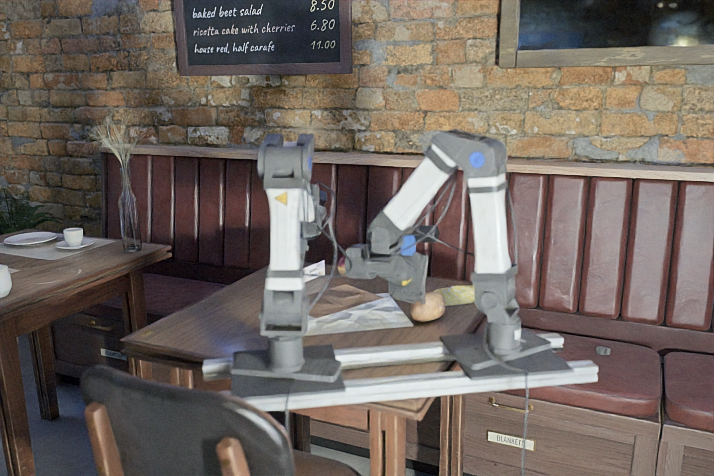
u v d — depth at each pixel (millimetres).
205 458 1014
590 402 1777
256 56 2619
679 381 1808
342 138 2605
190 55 2752
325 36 2473
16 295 1707
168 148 2808
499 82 2292
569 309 2175
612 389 1766
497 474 1981
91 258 2053
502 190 1169
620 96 2143
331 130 2627
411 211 1232
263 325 1139
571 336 2124
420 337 1399
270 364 1151
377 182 2414
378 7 2405
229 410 948
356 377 1216
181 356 1340
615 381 1804
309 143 1162
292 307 1133
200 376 1441
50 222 3439
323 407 1317
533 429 1904
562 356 1962
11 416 1766
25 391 2765
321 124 2625
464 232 2307
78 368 2691
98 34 3007
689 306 2018
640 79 2101
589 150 2224
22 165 3423
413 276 1348
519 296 2236
